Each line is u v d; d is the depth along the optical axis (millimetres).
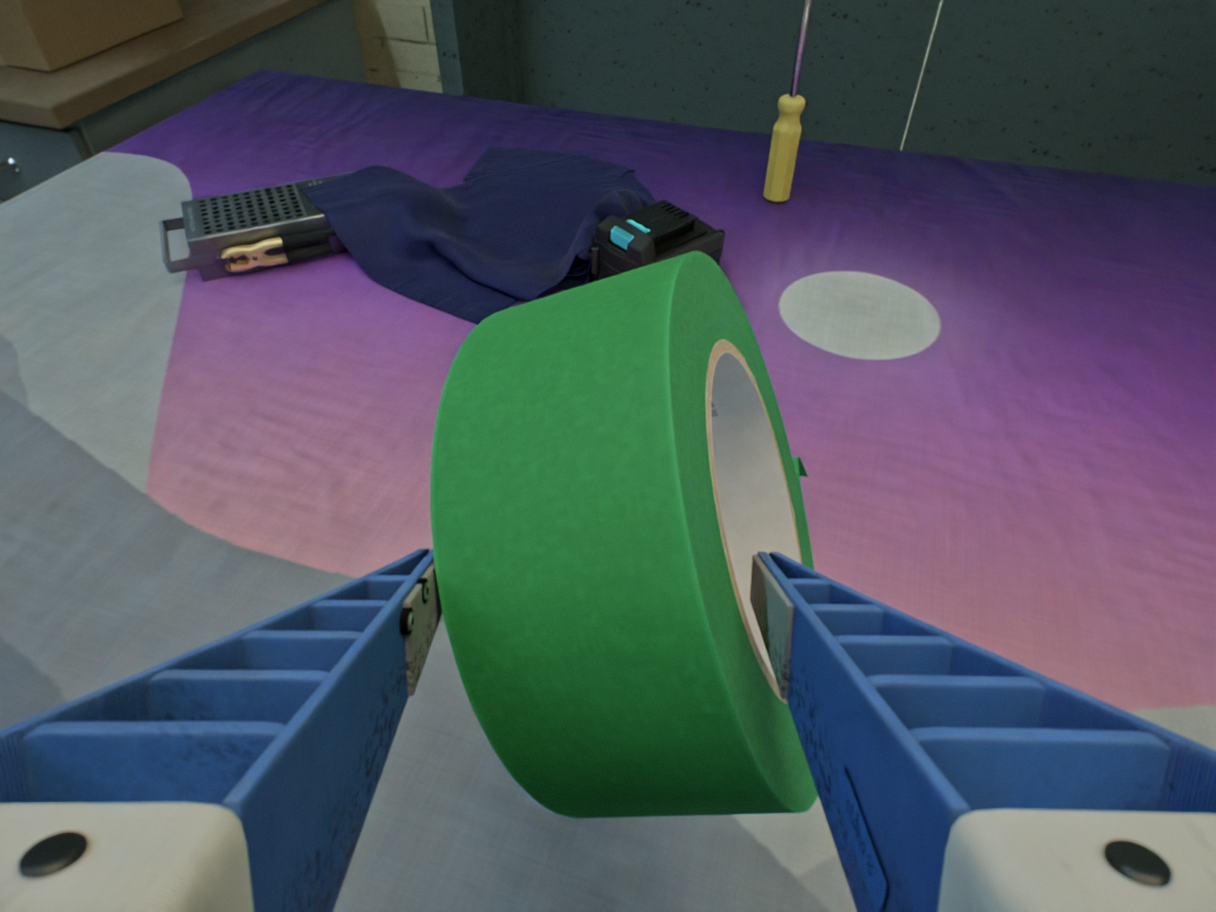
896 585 486
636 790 146
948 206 845
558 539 131
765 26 1631
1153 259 763
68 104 1027
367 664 104
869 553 504
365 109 1050
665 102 1797
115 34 1167
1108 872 62
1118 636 460
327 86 1111
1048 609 473
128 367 647
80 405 613
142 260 769
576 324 151
